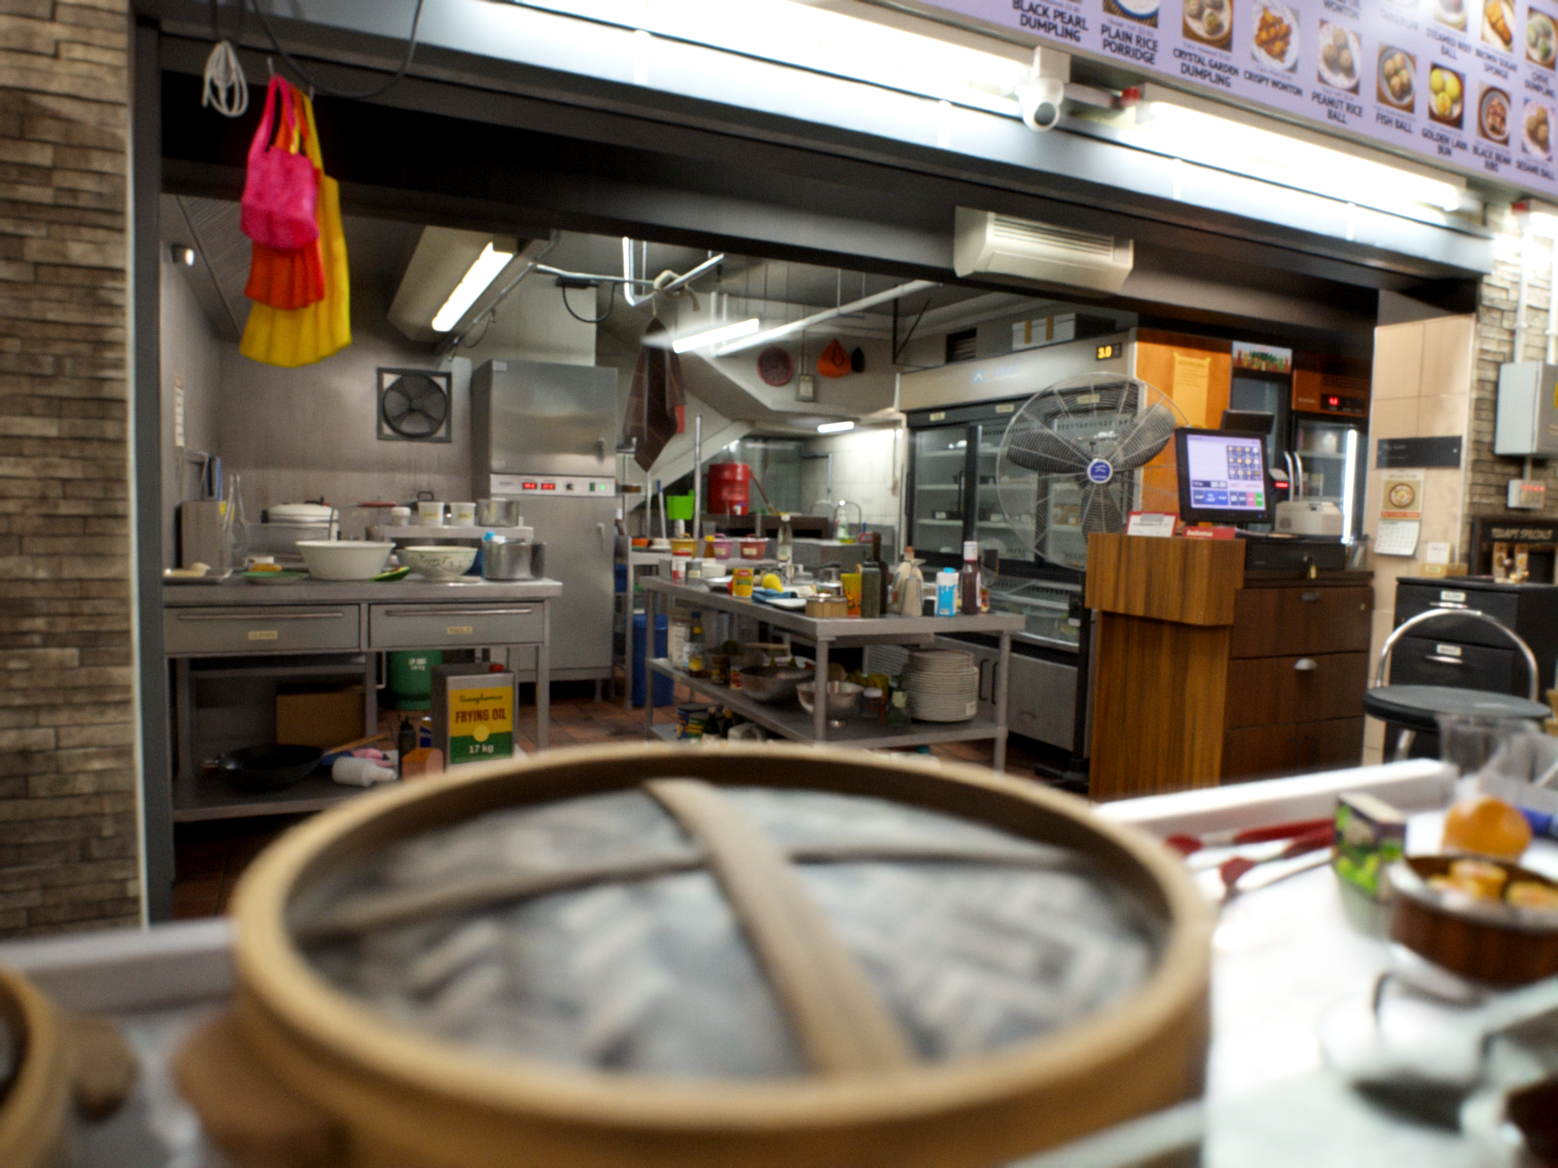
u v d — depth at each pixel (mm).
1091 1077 318
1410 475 3480
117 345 1681
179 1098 335
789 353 6921
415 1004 382
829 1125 285
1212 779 3374
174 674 3665
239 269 4114
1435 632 3154
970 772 666
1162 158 2575
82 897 1717
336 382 5724
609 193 3046
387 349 5827
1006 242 3440
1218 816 1004
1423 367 3435
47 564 1660
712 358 6664
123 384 1684
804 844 513
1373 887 846
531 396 5474
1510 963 674
